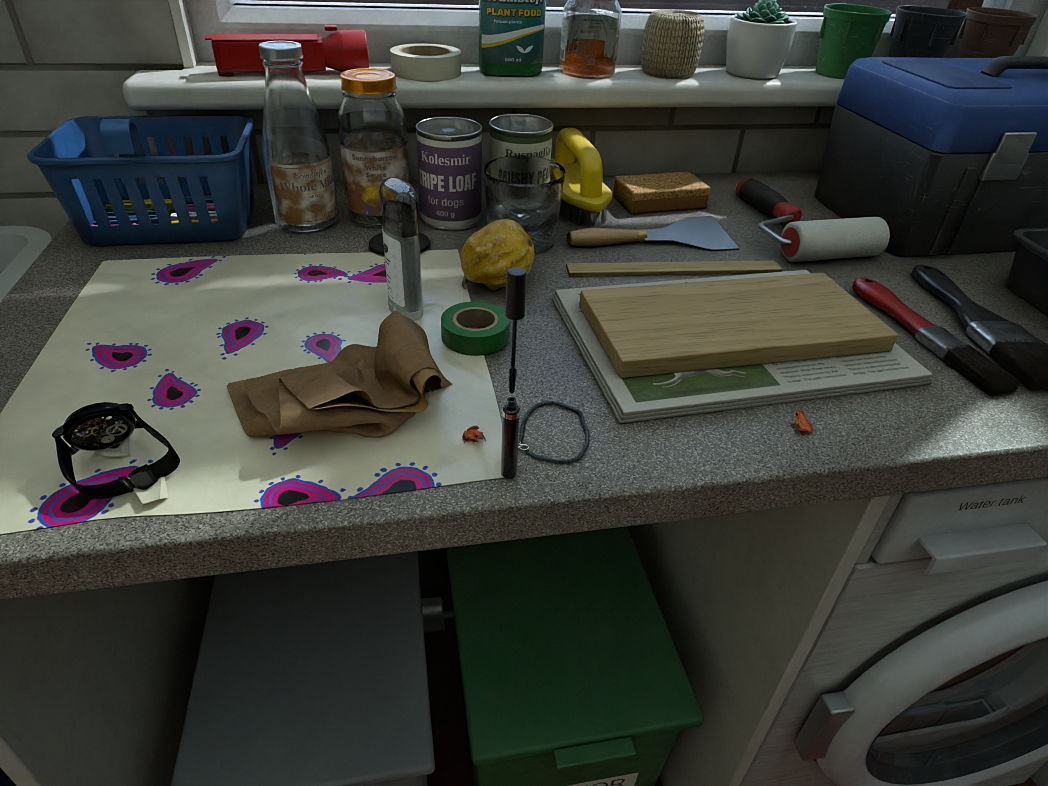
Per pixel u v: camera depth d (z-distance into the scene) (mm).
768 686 788
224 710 839
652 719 854
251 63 778
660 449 512
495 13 797
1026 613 724
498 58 826
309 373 514
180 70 797
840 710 794
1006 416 564
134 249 734
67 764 657
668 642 941
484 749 815
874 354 610
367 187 771
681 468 497
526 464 493
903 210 779
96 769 713
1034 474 555
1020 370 601
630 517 491
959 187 749
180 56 800
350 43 790
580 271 728
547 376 581
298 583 992
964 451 526
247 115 851
